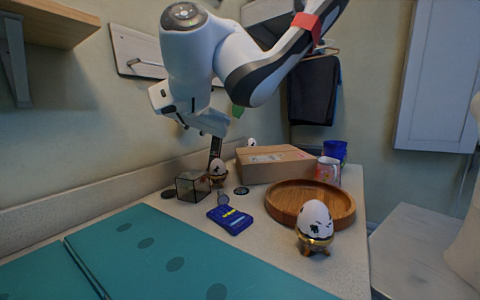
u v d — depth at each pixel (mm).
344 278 279
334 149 696
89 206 460
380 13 1309
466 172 1244
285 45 276
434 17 1091
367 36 1377
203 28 250
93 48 454
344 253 326
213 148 725
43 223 393
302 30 269
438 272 352
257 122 1243
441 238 439
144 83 569
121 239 381
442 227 476
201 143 805
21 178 374
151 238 380
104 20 468
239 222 405
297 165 643
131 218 456
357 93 1491
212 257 324
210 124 446
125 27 497
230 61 293
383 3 1289
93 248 359
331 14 275
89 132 462
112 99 499
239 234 388
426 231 464
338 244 348
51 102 400
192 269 301
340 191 498
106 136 495
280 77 307
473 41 1030
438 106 1163
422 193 1400
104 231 410
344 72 1509
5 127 351
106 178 504
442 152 1288
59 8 271
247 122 1129
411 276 347
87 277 295
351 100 1525
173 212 484
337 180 570
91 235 398
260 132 1296
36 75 378
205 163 811
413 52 1167
